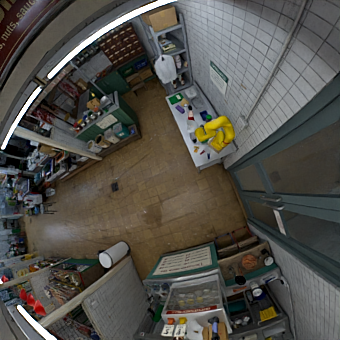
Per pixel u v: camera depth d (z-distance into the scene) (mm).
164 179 2280
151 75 2923
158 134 2532
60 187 3045
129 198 2367
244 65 540
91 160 2682
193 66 1299
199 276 1022
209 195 2020
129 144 2662
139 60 2600
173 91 1721
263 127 655
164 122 2566
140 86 2747
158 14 723
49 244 2746
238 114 895
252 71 511
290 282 631
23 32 306
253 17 288
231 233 1778
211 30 592
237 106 852
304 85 281
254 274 943
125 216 2300
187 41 1031
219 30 528
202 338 410
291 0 125
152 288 1049
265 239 1132
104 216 2420
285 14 177
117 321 945
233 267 1013
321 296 258
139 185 2376
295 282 555
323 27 109
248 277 944
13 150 2603
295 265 573
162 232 2058
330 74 171
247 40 407
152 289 1038
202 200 2030
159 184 2281
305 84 275
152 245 2039
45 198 3182
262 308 1027
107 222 2369
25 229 3414
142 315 1344
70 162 2514
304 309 371
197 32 755
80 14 455
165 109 2643
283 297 748
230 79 753
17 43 334
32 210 3288
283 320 574
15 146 2703
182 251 1762
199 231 1916
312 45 173
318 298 275
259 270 962
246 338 589
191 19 692
